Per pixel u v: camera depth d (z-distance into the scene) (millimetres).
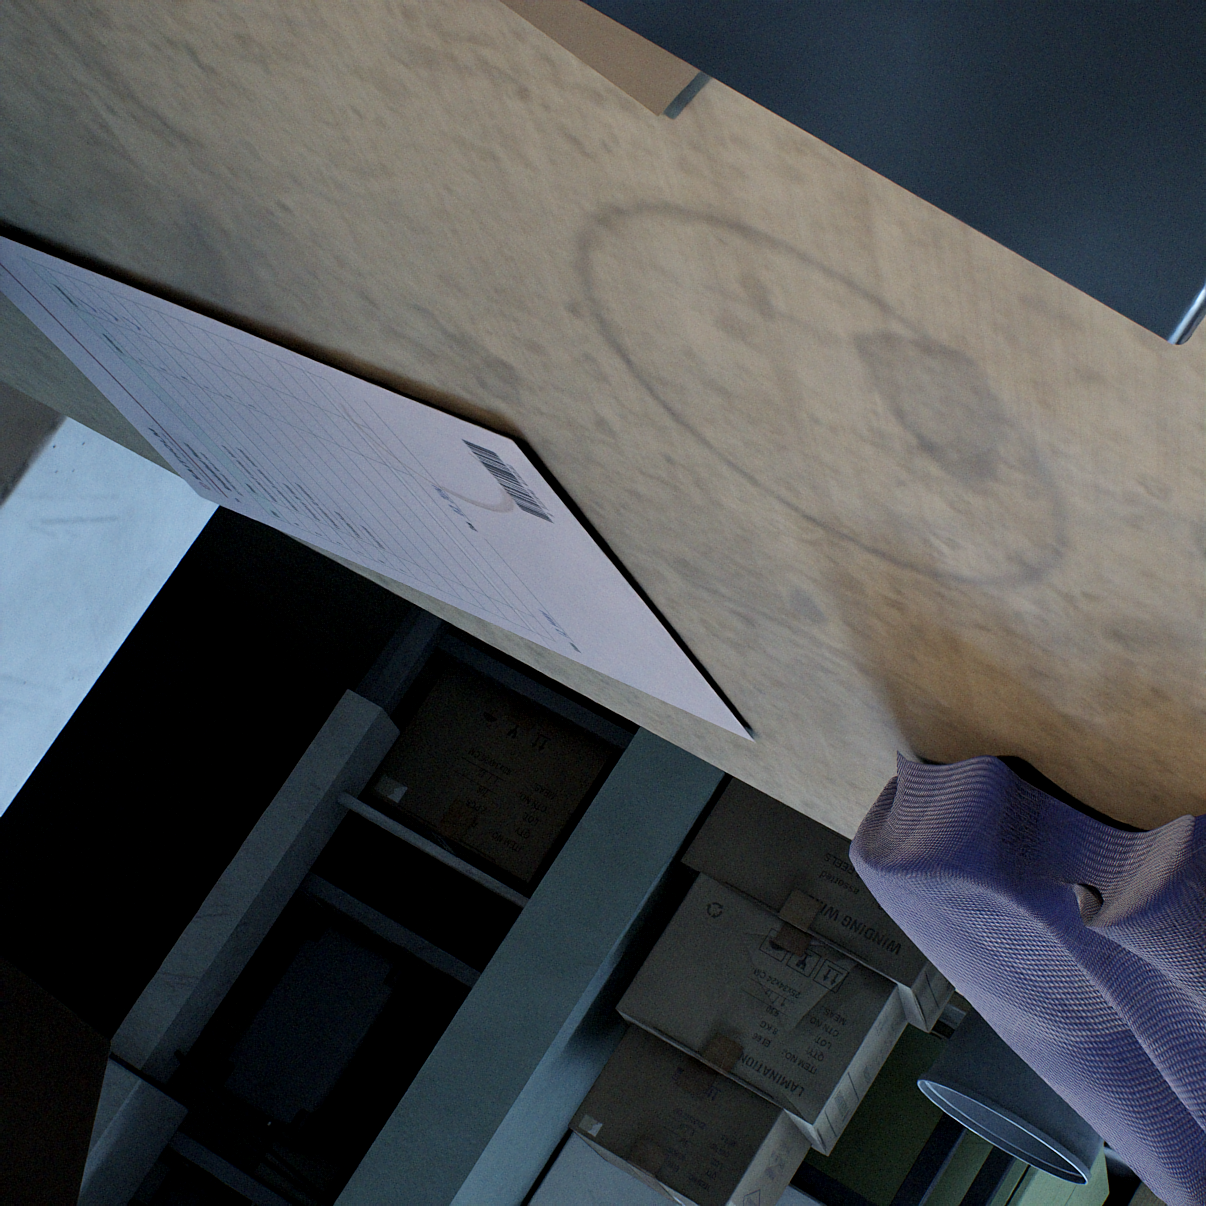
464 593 515
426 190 336
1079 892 390
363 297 390
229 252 409
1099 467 293
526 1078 3955
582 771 4459
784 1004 3941
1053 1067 449
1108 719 366
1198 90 160
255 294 421
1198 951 373
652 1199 4153
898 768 432
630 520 413
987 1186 4648
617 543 428
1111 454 288
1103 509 303
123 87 369
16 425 2509
